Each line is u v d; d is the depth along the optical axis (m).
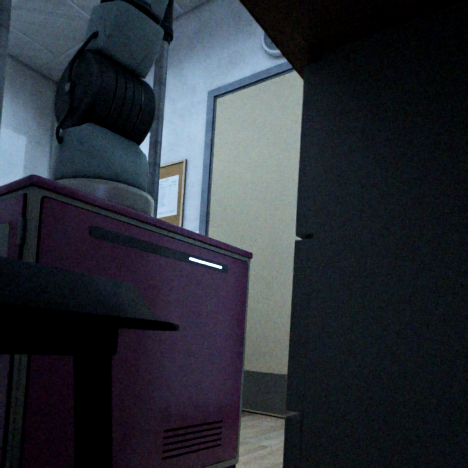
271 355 2.620
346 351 0.373
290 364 0.406
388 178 0.362
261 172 2.763
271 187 2.709
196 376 0.758
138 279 0.649
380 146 0.368
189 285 0.739
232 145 2.923
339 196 0.387
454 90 0.336
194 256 0.746
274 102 2.742
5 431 0.515
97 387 0.211
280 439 1.990
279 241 2.645
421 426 0.333
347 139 0.387
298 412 0.425
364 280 0.368
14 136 3.674
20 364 0.513
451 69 0.338
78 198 0.565
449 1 0.339
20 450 0.515
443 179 0.336
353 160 0.382
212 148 3.029
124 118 0.699
